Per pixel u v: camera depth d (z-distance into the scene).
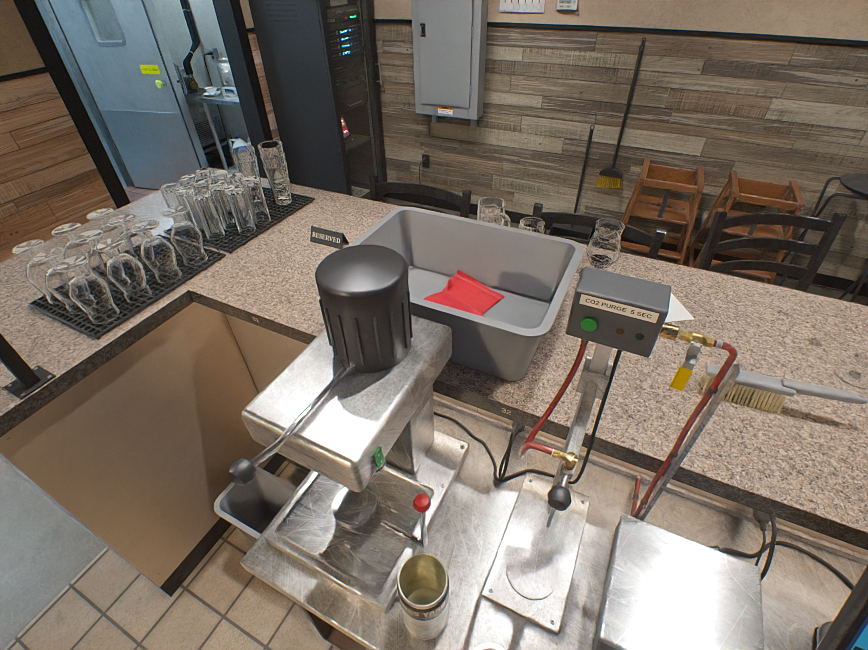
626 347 0.610
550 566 0.852
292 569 0.868
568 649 0.755
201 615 1.545
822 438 0.828
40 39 2.048
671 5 2.471
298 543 0.875
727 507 0.923
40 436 1.041
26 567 1.675
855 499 0.732
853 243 2.729
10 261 1.415
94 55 3.709
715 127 2.712
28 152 2.136
